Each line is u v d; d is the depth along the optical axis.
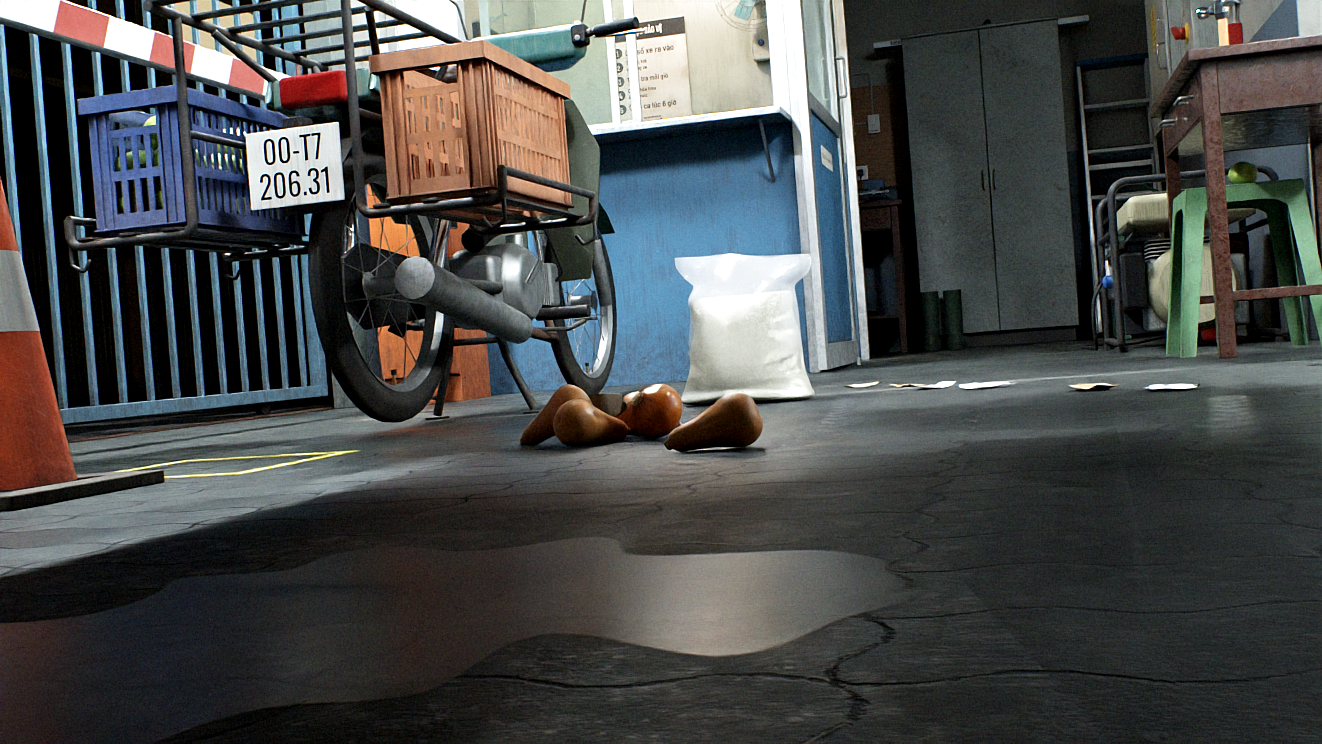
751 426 1.583
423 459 1.829
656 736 0.441
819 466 1.312
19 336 1.635
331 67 4.634
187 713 0.518
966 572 0.691
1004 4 7.681
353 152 2.227
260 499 1.411
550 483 1.347
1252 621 0.536
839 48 6.213
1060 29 7.605
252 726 0.492
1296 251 4.258
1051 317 7.235
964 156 7.325
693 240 4.786
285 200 2.356
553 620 0.648
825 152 4.913
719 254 4.763
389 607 0.716
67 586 0.882
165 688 0.564
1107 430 1.470
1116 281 4.251
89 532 1.208
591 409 1.857
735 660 0.539
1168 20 5.686
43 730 0.508
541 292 3.219
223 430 3.451
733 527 0.926
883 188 7.361
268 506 1.327
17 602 0.829
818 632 0.578
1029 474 1.108
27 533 1.240
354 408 4.565
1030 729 0.418
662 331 4.829
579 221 2.630
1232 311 3.182
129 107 2.370
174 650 0.643
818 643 0.557
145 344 3.738
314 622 0.689
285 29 4.617
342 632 0.657
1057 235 7.212
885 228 7.334
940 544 0.787
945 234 7.368
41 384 1.651
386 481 1.518
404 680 0.547
